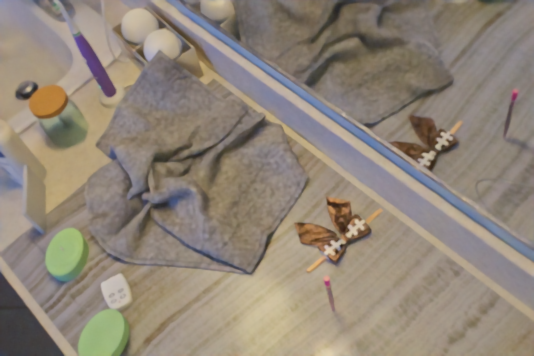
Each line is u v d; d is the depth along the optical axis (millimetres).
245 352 982
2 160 1130
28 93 1557
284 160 1127
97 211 1154
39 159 1246
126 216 1121
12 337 2006
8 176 1235
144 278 1075
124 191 1148
